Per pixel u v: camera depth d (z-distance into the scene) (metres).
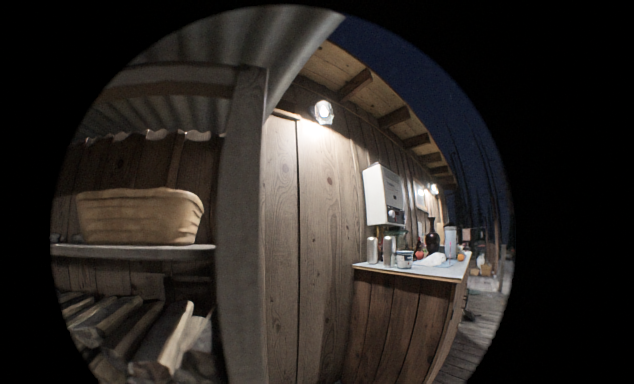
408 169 1.365
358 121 1.012
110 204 0.208
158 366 0.150
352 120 0.977
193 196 0.312
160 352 0.170
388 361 0.555
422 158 1.570
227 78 0.188
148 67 0.120
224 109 0.405
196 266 0.548
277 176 0.698
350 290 0.871
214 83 0.181
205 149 0.565
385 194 0.811
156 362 0.149
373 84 0.752
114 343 0.146
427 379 0.338
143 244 0.259
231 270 0.183
